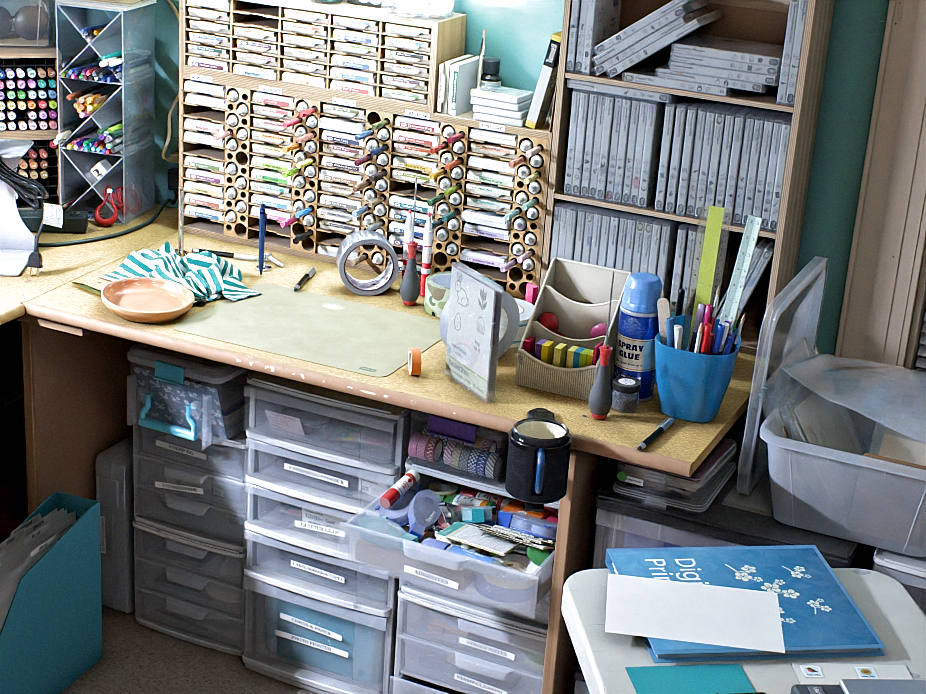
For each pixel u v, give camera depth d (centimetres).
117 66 316.2
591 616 201.1
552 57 281.9
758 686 188.4
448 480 283.4
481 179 294.3
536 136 286.9
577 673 262.3
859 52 272.4
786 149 267.7
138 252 302.8
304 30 300.5
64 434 312.9
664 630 196.2
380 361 266.2
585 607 203.1
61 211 295.9
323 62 301.0
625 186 282.0
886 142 273.2
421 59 292.9
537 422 242.6
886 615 206.1
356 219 306.6
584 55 277.6
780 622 199.7
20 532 294.5
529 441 235.7
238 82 309.8
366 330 279.5
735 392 263.8
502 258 296.4
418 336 278.4
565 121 285.3
